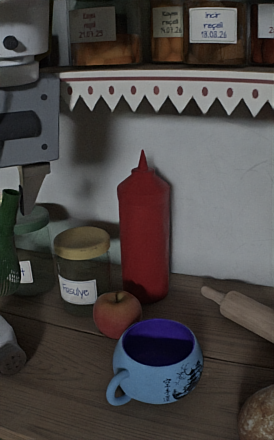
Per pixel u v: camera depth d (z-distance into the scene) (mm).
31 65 323
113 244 753
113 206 721
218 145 614
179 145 636
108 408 445
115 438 405
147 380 421
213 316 603
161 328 511
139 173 576
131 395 440
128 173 685
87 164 705
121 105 641
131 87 370
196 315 607
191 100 600
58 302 649
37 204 777
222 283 688
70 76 386
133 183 577
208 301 640
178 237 701
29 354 532
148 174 577
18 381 484
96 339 561
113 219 731
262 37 445
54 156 390
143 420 427
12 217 402
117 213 724
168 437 404
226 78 338
